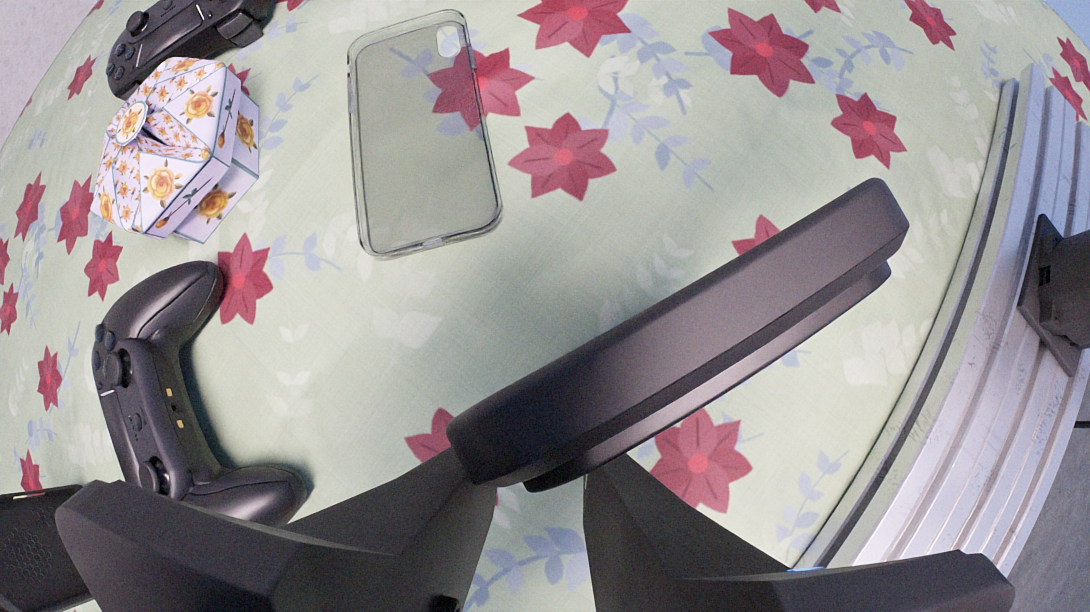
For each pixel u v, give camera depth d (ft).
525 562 0.697
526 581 0.692
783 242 0.193
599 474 0.275
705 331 0.189
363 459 0.730
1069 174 0.610
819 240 0.192
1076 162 0.628
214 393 0.756
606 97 0.799
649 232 0.761
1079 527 2.714
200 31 0.738
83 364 0.782
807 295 0.189
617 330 0.193
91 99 0.903
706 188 0.768
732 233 0.756
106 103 0.892
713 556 0.176
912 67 0.793
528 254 0.765
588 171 0.780
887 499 0.567
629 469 0.268
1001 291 0.588
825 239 0.192
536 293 0.755
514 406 0.189
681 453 0.711
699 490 0.701
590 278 0.755
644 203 0.769
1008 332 0.577
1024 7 0.824
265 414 0.747
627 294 0.749
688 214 0.763
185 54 0.778
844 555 0.573
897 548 0.556
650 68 0.805
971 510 0.561
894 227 0.192
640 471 0.266
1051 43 0.803
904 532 0.565
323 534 0.165
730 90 0.794
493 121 0.801
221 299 0.781
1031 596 2.668
